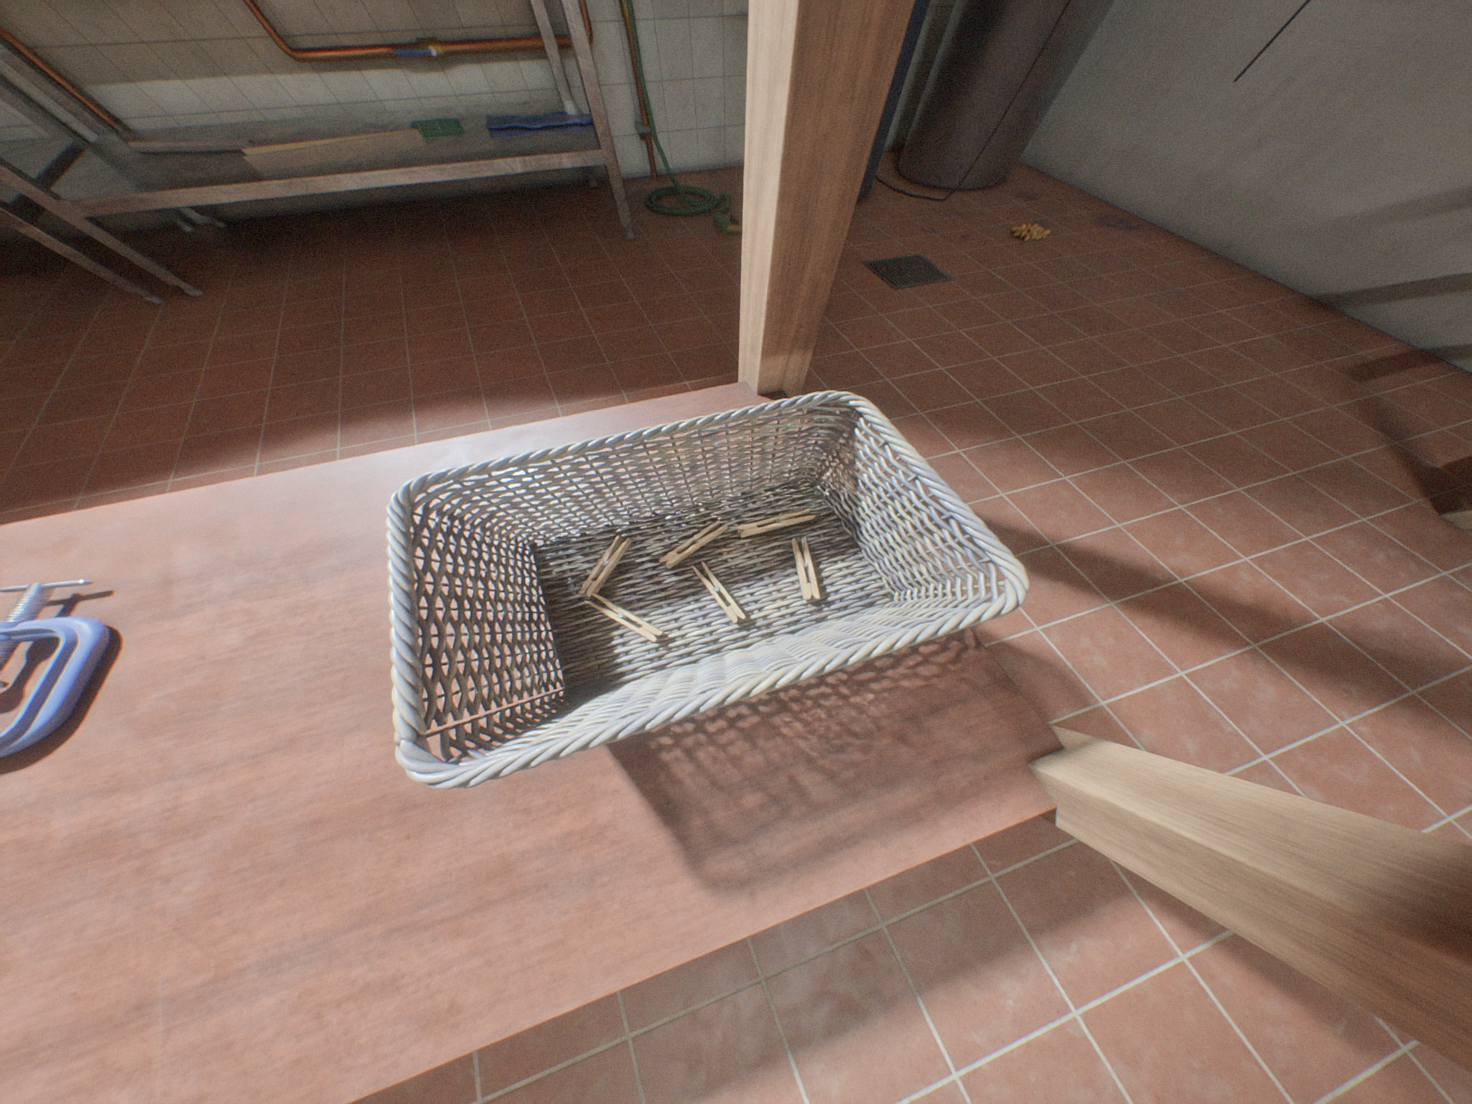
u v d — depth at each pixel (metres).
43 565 0.313
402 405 0.698
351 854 0.224
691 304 0.864
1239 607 0.521
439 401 0.704
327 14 0.789
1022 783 0.244
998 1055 0.324
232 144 0.774
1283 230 0.894
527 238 1.006
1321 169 0.820
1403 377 0.761
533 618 0.272
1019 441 0.668
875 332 0.818
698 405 0.411
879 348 0.792
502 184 1.129
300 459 0.634
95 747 0.250
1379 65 0.724
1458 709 0.460
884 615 0.252
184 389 0.714
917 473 0.219
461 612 0.206
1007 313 0.857
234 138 0.830
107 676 0.271
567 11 0.637
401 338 0.794
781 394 0.420
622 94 1.021
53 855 0.223
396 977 0.200
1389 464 0.649
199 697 0.265
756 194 0.248
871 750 0.253
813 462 0.325
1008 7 0.841
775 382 0.406
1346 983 0.129
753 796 0.240
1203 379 0.752
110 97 0.811
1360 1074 0.320
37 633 0.269
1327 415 0.706
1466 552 0.566
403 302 0.858
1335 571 0.549
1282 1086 0.317
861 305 0.868
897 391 0.728
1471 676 0.479
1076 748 0.250
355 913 0.212
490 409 0.695
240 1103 0.179
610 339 0.799
